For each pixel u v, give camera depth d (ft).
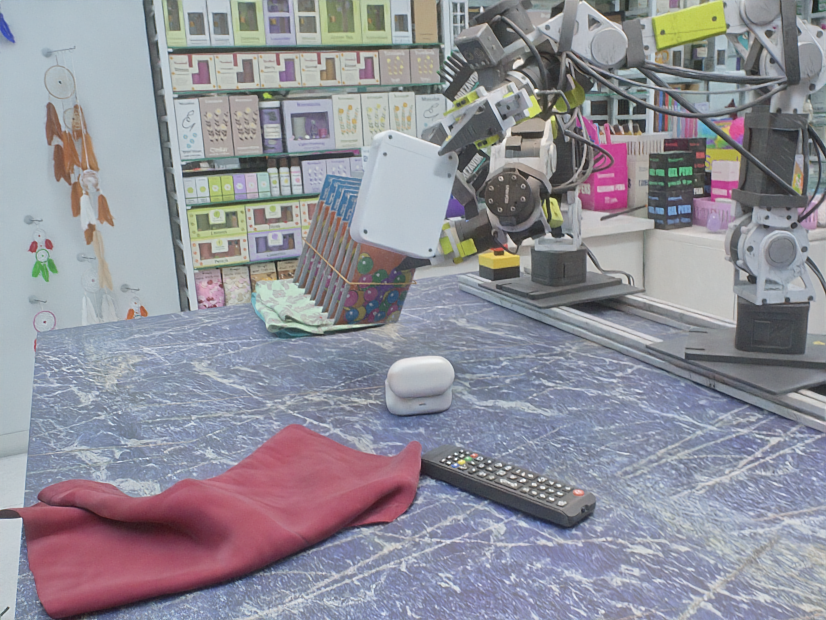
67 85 9.459
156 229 10.224
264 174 10.303
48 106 9.167
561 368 3.767
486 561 2.197
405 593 2.070
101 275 9.597
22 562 2.310
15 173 9.420
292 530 2.284
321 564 2.223
